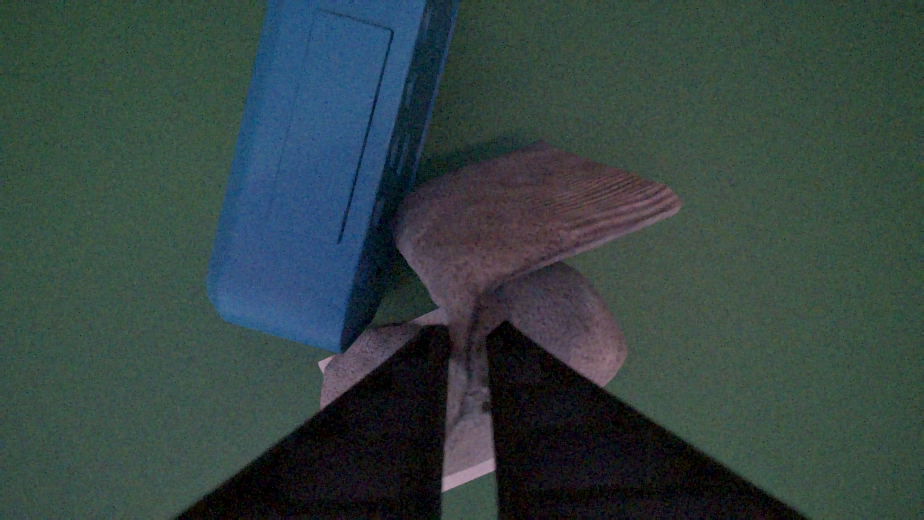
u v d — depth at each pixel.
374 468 0.085
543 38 0.237
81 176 0.253
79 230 0.255
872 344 0.244
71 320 0.260
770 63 0.234
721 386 0.249
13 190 0.255
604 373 0.171
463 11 0.237
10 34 0.248
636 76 0.237
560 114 0.240
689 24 0.234
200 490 0.266
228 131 0.247
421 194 0.193
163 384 0.261
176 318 0.257
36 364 0.263
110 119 0.249
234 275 0.173
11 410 0.266
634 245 0.244
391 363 0.114
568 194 0.156
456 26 0.238
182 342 0.258
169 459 0.265
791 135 0.236
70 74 0.248
